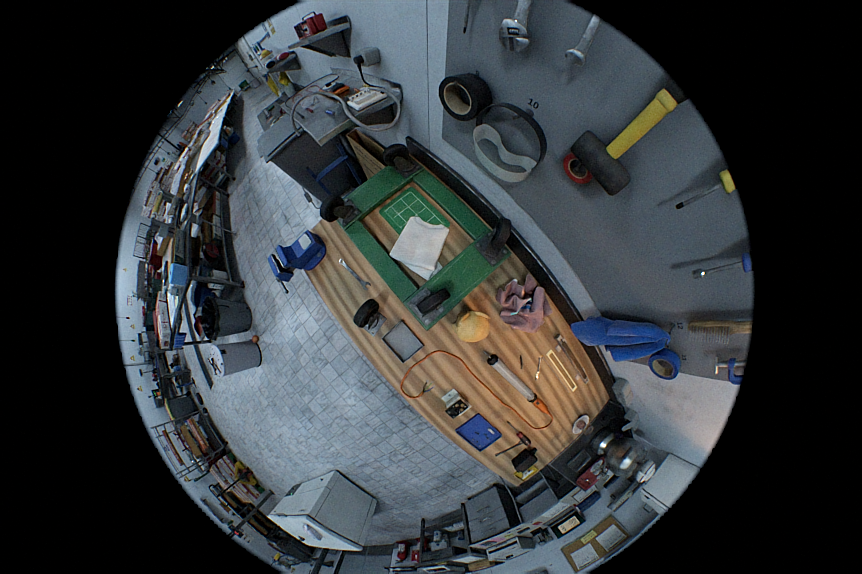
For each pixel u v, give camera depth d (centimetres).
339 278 68.8
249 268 159.3
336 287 68.5
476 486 141.7
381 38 20.0
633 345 31.8
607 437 56.8
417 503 138.3
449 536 110.8
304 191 152.0
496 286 69.0
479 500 125.1
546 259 58.2
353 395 150.8
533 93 18.9
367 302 56.2
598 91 9.7
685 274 13.9
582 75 9.2
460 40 14.8
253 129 183.9
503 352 67.1
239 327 134.1
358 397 150.7
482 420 64.5
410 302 63.3
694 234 9.2
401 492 140.1
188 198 79.5
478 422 64.4
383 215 70.7
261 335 153.5
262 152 72.7
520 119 26.3
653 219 16.9
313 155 100.6
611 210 24.9
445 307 64.3
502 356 67.0
